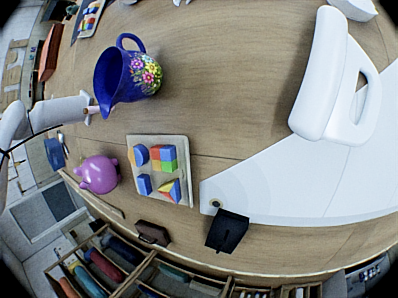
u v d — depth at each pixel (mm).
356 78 115
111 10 276
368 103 115
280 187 241
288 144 217
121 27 279
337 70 109
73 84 448
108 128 388
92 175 315
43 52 505
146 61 200
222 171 280
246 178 263
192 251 402
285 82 194
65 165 771
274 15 159
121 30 282
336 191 191
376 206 131
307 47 158
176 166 302
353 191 171
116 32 290
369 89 108
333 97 125
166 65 264
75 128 512
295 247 256
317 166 203
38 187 1493
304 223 234
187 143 272
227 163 271
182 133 291
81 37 341
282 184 238
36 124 226
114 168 374
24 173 1188
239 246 320
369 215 144
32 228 1482
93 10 261
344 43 89
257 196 264
